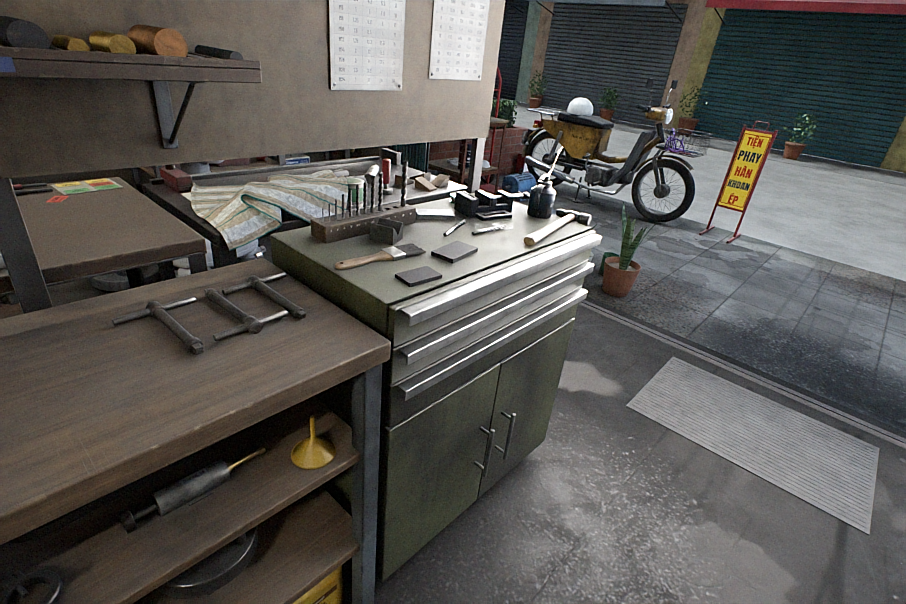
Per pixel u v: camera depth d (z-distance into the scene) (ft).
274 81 3.166
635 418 6.442
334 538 3.515
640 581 4.414
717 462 5.864
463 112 4.563
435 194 4.950
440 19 3.940
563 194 16.559
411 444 3.483
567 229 4.338
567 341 4.953
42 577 2.183
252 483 2.790
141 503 2.607
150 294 2.951
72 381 2.206
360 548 3.506
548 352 4.695
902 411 7.189
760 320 9.426
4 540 1.645
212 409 2.136
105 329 2.586
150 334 2.586
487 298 3.484
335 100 3.541
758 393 7.234
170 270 4.758
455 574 4.300
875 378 7.940
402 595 4.093
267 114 3.217
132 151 2.738
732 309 9.744
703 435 6.257
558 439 5.945
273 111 3.238
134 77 2.130
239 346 2.569
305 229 3.709
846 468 5.976
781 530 5.069
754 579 4.543
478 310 3.462
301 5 3.105
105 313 2.720
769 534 5.009
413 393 3.105
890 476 5.944
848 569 4.736
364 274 3.115
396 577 4.224
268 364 2.458
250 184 3.710
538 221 4.462
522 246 3.846
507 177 15.089
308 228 3.734
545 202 4.466
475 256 3.566
